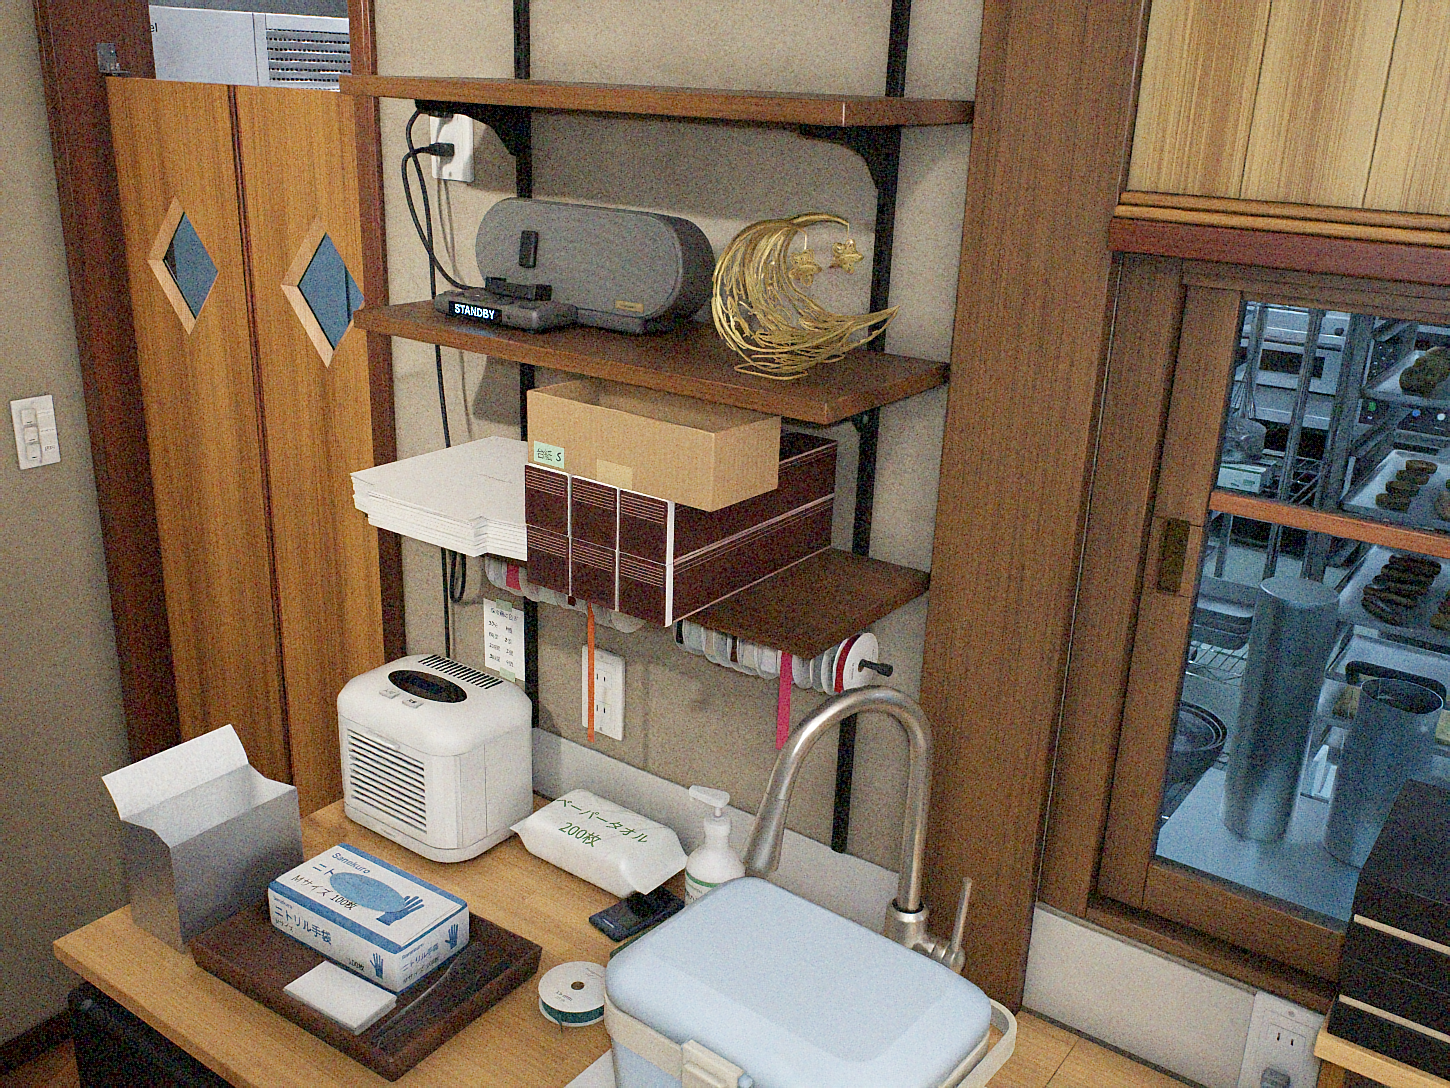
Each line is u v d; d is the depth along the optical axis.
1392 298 1.108
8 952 2.465
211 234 2.116
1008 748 1.392
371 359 1.856
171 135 2.112
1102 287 1.210
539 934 1.586
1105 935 1.411
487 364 1.741
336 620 2.183
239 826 1.554
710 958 1.157
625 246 1.387
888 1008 1.104
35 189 2.197
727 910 1.224
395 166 1.748
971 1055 1.125
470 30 1.613
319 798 2.347
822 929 1.202
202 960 1.493
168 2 3.440
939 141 1.297
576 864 1.678
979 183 1.254
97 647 2.472
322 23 2.909
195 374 2.240
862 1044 1.062
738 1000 1.106
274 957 1.518
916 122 1.170
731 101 1.131
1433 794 1.134
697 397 1.233
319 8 3.802
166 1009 1.439
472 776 1.677
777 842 1.308
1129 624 1.313
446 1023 1.392
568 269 1.434
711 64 1.426
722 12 1.402
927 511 1.409
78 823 2.522
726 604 1.304
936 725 1.437
